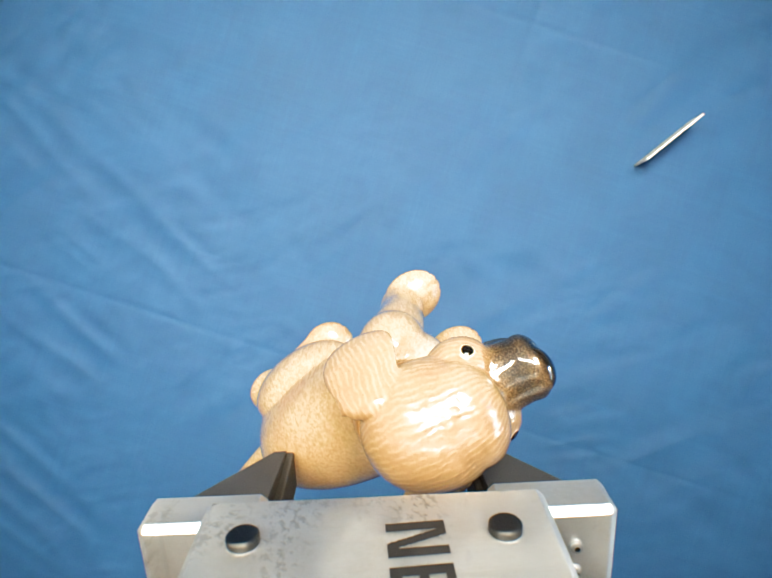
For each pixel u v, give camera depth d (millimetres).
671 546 482
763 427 481
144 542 124
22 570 490
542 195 484
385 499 113
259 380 201
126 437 489
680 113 483
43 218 490
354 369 136
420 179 486
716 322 482
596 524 125
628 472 483
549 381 132
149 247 489
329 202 487
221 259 488
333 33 487
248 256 487
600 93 484
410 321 164
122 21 489
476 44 485
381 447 127
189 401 488
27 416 490
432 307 200
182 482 488
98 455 489
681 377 482
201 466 488
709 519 482
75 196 489
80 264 489
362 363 136
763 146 482
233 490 142
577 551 125
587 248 484
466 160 485
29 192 490
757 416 481
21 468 490
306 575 95
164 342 488
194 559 100
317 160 487
